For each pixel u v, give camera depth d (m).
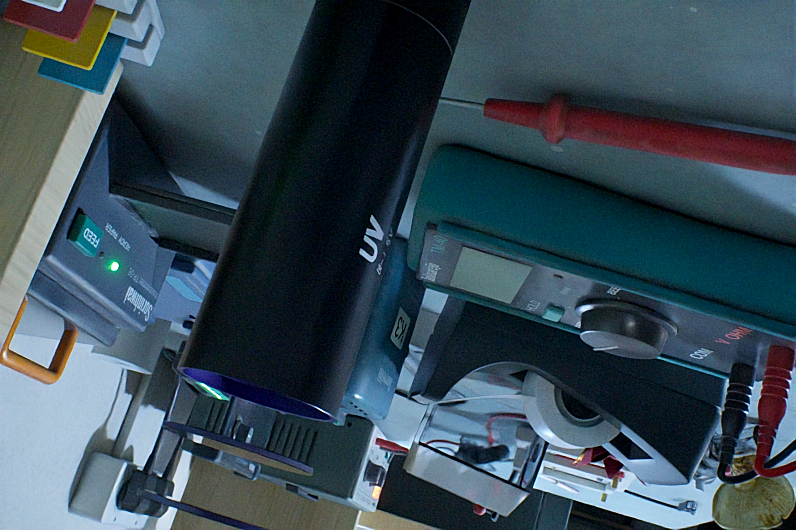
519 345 0.480
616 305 0.348
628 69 0.264
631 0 0.235
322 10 0.232
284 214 0.211
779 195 0.307
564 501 1.394
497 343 0.478
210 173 0.458
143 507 1.088
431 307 0.572
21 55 0.348
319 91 0.220
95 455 1.077
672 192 0.328
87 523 1.121
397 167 0.223
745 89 0.256
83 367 1.007
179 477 1.397
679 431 0.490
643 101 0.278
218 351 0.203
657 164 0.312
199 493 1.351
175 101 0.385
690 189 0.322
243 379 0.199
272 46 0.315
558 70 0.276
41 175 0.332
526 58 0.275
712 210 0.332
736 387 0.374
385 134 0.220
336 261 0.210
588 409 0.500
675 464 0.488
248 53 0.325
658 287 0.329
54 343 0.934
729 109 0.268
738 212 0.328
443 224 0.332
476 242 0.331
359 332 0.217
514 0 0.250
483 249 0.340
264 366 0.200
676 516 1.165
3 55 0.349
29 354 0.893
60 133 0.337
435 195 0.335
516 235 0.332
